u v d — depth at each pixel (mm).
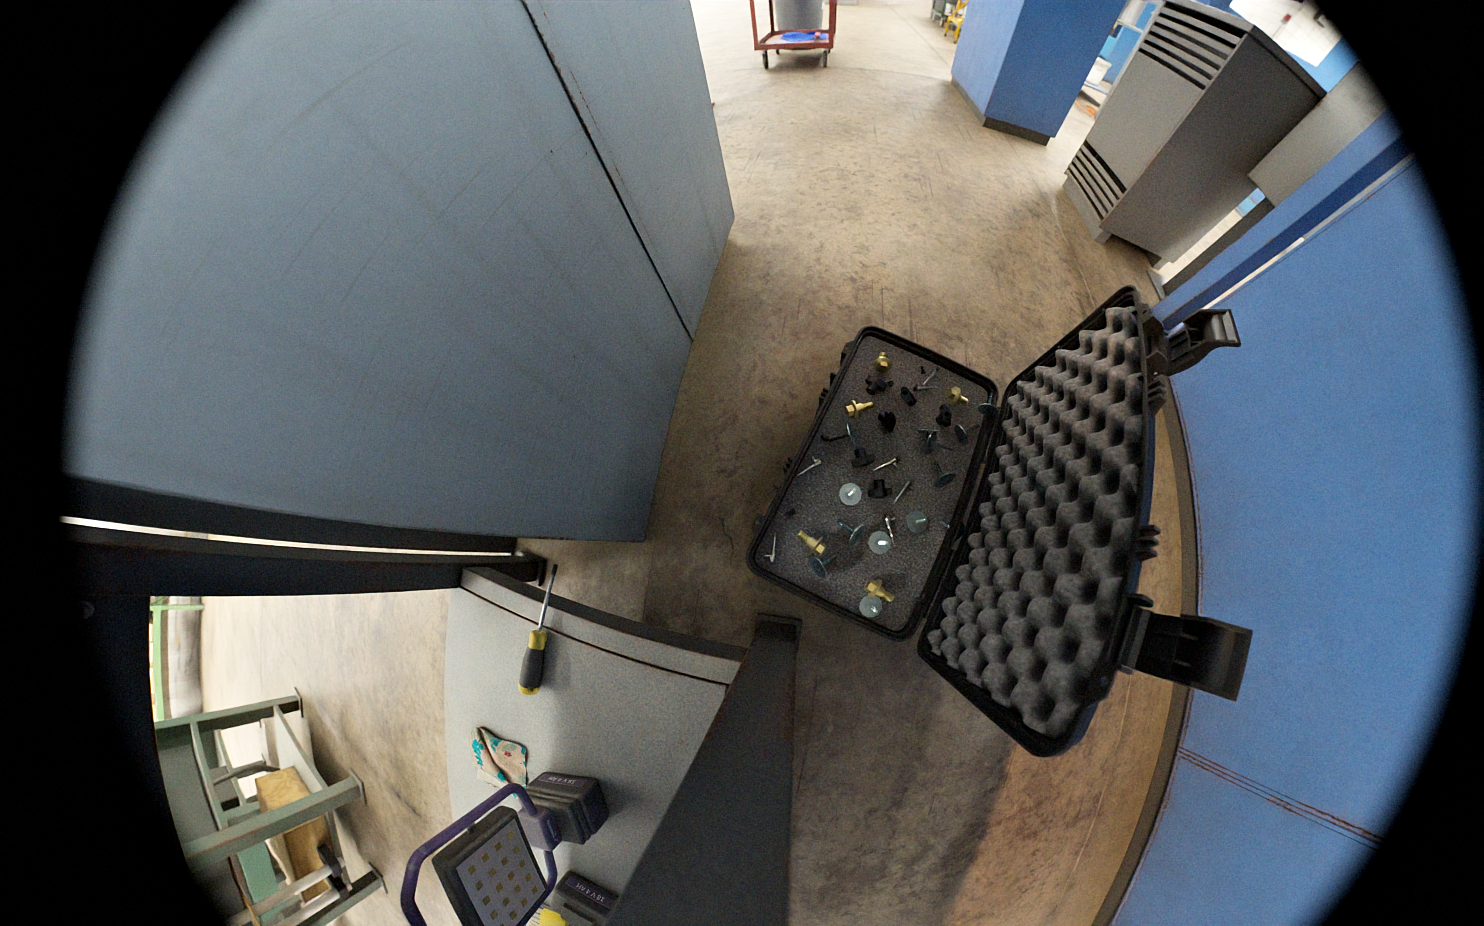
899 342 540
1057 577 231
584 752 333
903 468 495
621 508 465
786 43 1154
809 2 1141
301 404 77
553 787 285
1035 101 782
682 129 385
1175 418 550
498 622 389
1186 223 506
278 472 68
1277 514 254
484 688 361
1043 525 285
